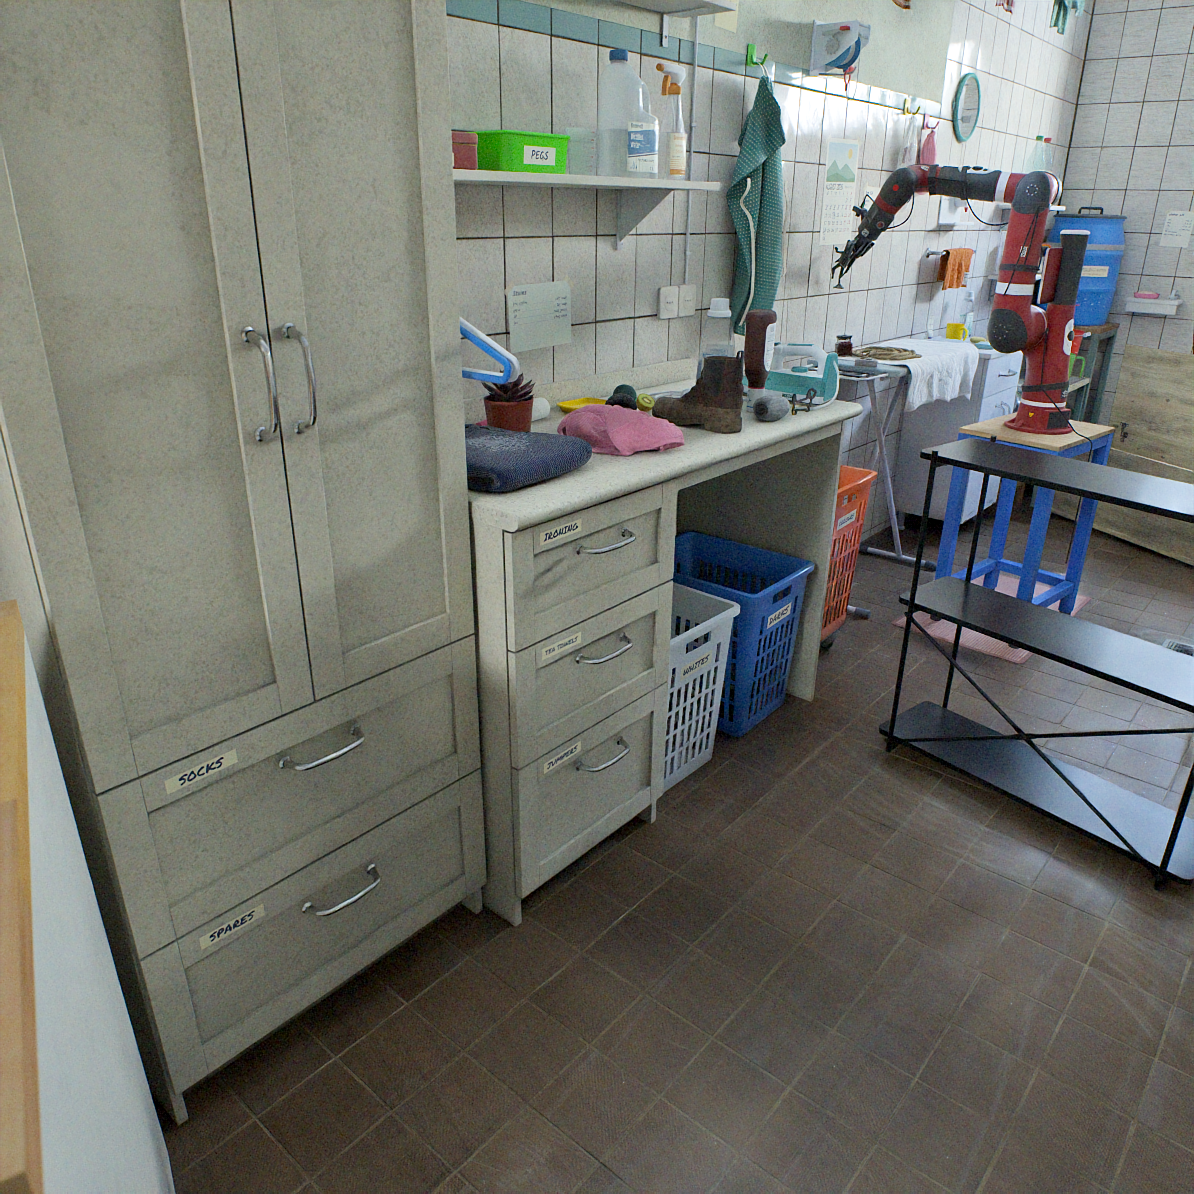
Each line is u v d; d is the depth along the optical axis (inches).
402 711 60.40
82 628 42.63
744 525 104.34
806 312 121.70
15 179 36.07
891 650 118.13
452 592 60.59
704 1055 61.03
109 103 37.89
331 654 54.28
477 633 63.84
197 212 41.90
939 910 73.96
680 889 76.15
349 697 56.22
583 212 85.16
